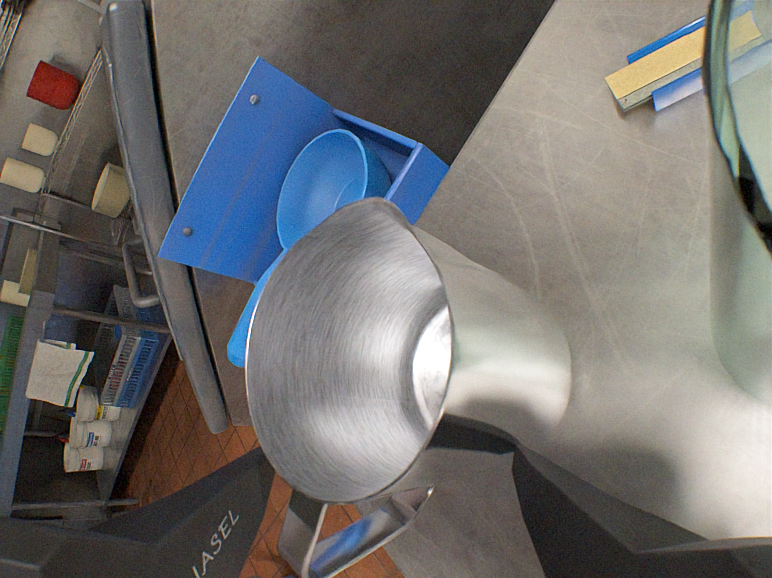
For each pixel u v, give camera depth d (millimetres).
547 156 165
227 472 94
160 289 391
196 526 74
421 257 136
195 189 304
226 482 89
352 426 140
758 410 98
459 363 76
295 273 124
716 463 102
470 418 82
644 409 121
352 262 132
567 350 134
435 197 201
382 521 133
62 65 1564
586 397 135
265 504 106
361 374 159
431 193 285
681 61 124
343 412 142
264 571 1468
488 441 94
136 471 2525
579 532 75
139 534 64
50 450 2399
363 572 1172
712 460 103
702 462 105
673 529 62
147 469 2398
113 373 1924
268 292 122
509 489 145
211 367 424
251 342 121
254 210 344
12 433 1579
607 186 145
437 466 83
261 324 123
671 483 109
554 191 160
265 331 125
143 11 223
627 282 134
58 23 1457
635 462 119
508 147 179
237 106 288
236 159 310
